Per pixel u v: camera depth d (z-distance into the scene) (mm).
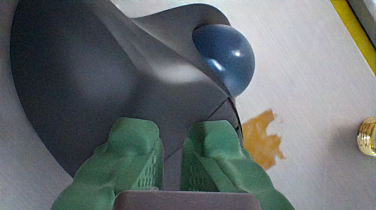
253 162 270
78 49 302
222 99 325
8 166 324
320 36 408
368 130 421
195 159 270
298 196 411
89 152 313
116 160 265
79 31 303
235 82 334
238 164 267
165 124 312
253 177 260
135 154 266
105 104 304
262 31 388
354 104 426
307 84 407
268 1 388
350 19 435
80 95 303
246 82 339
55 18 304
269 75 393
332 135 419
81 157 316
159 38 320
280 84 397
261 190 253
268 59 391
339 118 421
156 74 308
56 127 310
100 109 304
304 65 404
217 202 174
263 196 248
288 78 399
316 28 406
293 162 407
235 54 332
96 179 255
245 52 336
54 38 302
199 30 339
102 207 240
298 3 398
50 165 334
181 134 317
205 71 322
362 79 427
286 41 396
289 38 397
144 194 175
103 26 305
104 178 255
